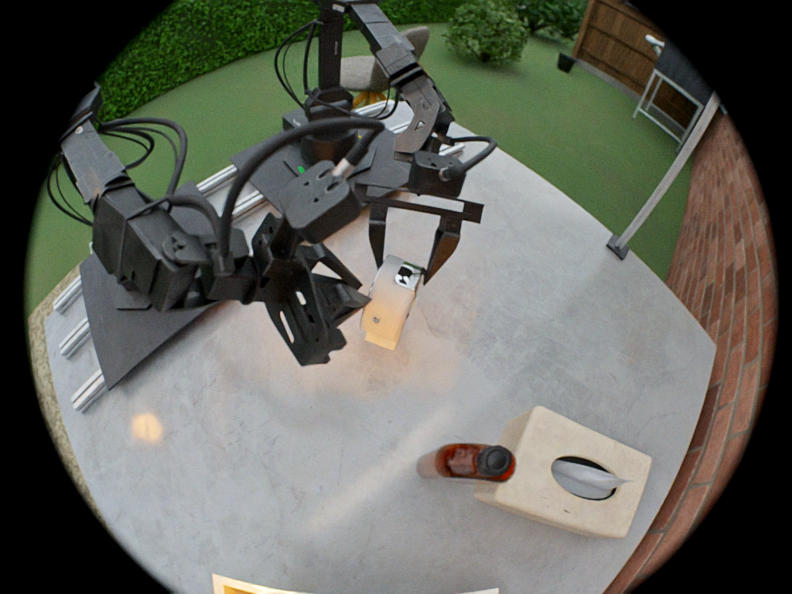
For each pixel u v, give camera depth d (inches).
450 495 17.38
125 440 15.89
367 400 20.05
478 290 24.87
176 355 19.84
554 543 15.59
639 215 24.83
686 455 19.94
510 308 24.34
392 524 16.20
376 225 14.75
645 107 149.65
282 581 13.27
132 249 7.05
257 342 21.16
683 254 63.79
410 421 19.62
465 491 17.55
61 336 18.39
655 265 69.95
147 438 16.43
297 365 20.71
